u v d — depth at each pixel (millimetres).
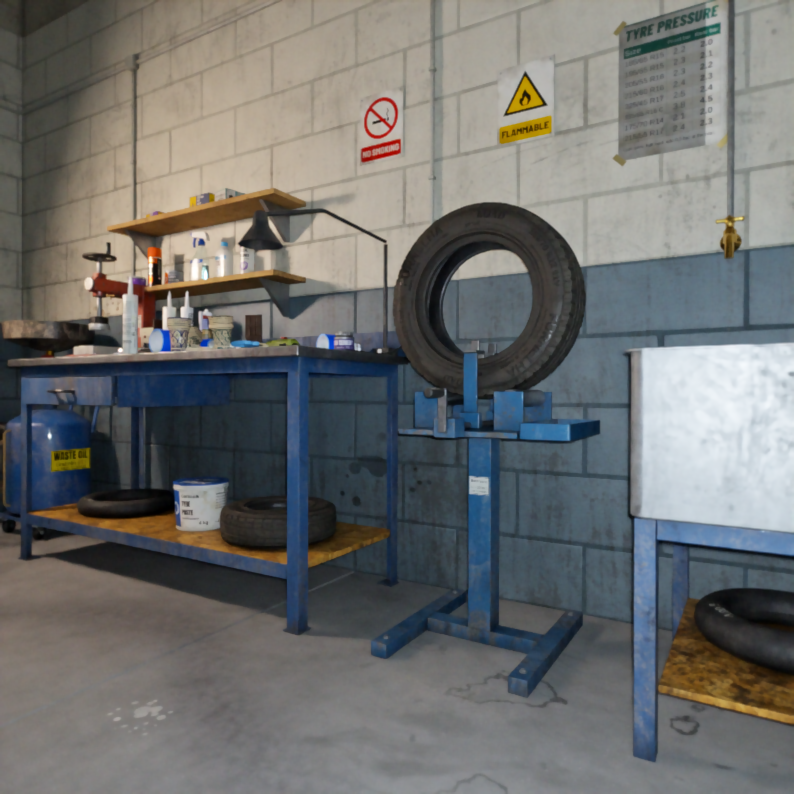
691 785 1089
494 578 1713
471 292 2136
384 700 1388
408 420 2271
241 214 2634
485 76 2110
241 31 2726
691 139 1768
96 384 2266
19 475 2879
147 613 1931
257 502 2204
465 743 1218
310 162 2516
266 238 1834
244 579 2287
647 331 1835
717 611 1367
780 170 1657
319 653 1638
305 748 1199
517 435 1479
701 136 1754
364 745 1210
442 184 2197
